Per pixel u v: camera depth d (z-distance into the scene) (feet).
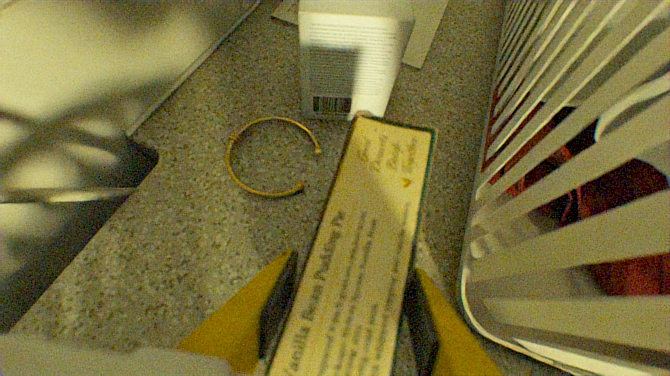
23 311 0.606
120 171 0.688
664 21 0.444
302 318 0.256
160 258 0.545
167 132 0.670
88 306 0.501
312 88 0.623
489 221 0.481
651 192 0.505
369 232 0.299
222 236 0.573
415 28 0.895
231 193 0.615
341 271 0.278
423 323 0.240
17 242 0.540
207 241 0.566
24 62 0.445
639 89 0.412
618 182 0.605
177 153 0.648
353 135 0.359
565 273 0.586
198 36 0.743
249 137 0.682
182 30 0.690
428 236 0.607
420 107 0.766
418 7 0.945
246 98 0.734
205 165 0.640
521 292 0.562
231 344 0.185
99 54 0.540
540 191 0.341
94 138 0.596
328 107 0.678
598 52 0.310
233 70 0.773
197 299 0.519
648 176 0.508
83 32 0.501
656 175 0.498
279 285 0.260
